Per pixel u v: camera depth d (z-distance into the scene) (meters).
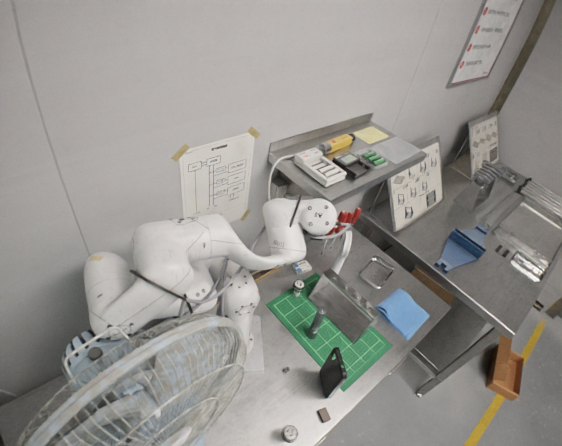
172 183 0.774
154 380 0.541
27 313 0.718
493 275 1.364
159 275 0.503
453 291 1.307
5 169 0.511
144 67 0.565
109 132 0.598
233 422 0.843
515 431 1.643
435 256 1.397
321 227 0.666
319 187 0.838
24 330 0.741
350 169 0.885
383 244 2.358
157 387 0.549
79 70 0.498
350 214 1.214
